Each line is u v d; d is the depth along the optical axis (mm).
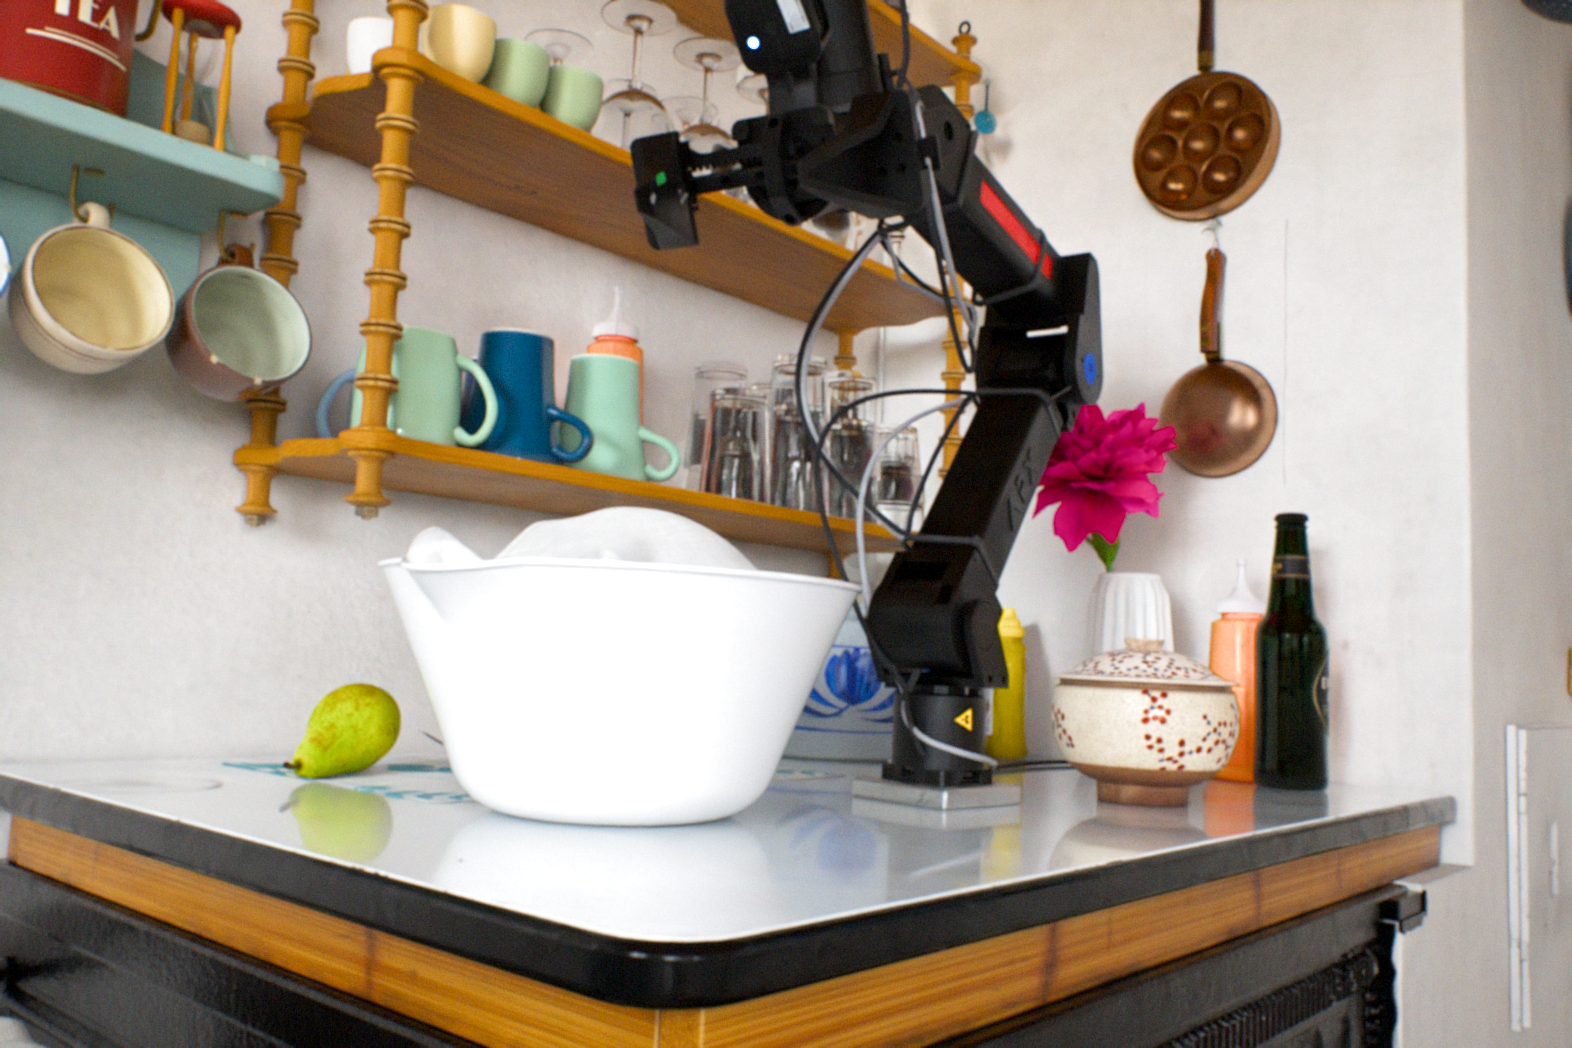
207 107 905
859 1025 466
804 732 1138
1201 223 1305
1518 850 1167
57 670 843
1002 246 889
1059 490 1194
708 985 400
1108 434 1130
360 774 834
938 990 505
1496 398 1205
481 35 909
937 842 644
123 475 879
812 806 777
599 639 601
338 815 643
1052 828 723
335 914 505
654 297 1269
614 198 1075
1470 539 1112
